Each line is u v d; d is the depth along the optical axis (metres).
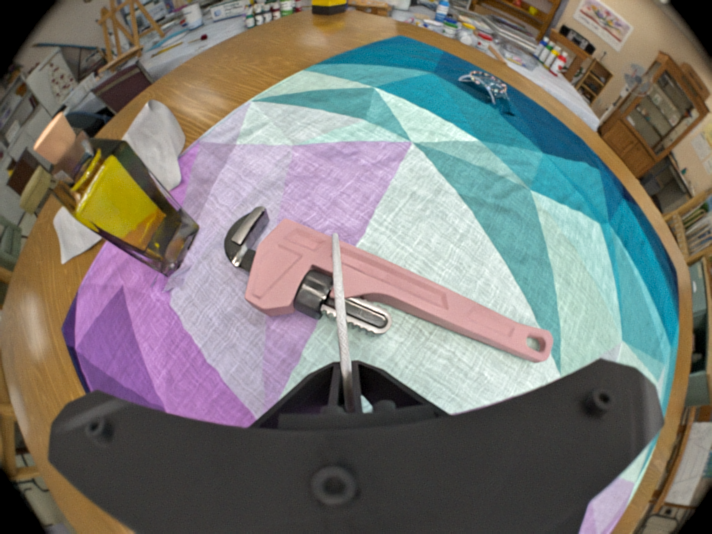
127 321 0.155
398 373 0.164
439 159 0.227
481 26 0.869
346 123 0.235
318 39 0.327
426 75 0.289
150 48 0.717
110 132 0.241
